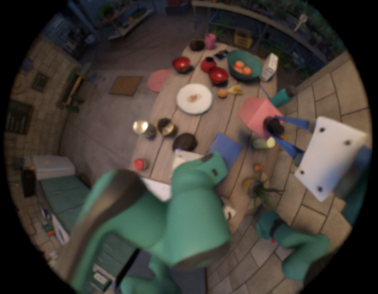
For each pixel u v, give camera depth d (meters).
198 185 0.149
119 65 1.553
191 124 0.530
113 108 1.427
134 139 1.333
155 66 1.448
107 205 0.077
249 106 0.235
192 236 0.076
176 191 0.152
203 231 0.079
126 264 0.548
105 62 1.639
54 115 1.219
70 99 1.440
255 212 0.711
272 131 0.164
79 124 1.499
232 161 0.422
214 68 0.494
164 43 1.513
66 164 1.219
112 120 1.404
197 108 0.527
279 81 1.249
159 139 0.536
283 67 1.192
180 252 0.065
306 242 0.139
